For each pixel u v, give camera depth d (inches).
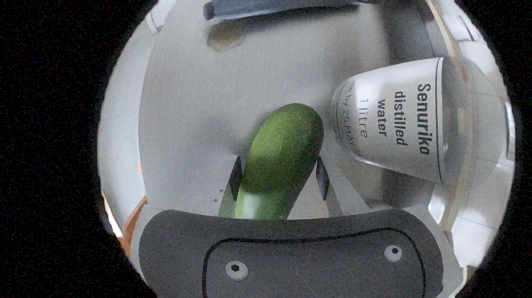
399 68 4.21
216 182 3.93
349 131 6.00
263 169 4.52
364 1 6.12
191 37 4.29
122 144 22.01
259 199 4.62
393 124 4.15
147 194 4.28
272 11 4.95
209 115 5.26
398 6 8.93
